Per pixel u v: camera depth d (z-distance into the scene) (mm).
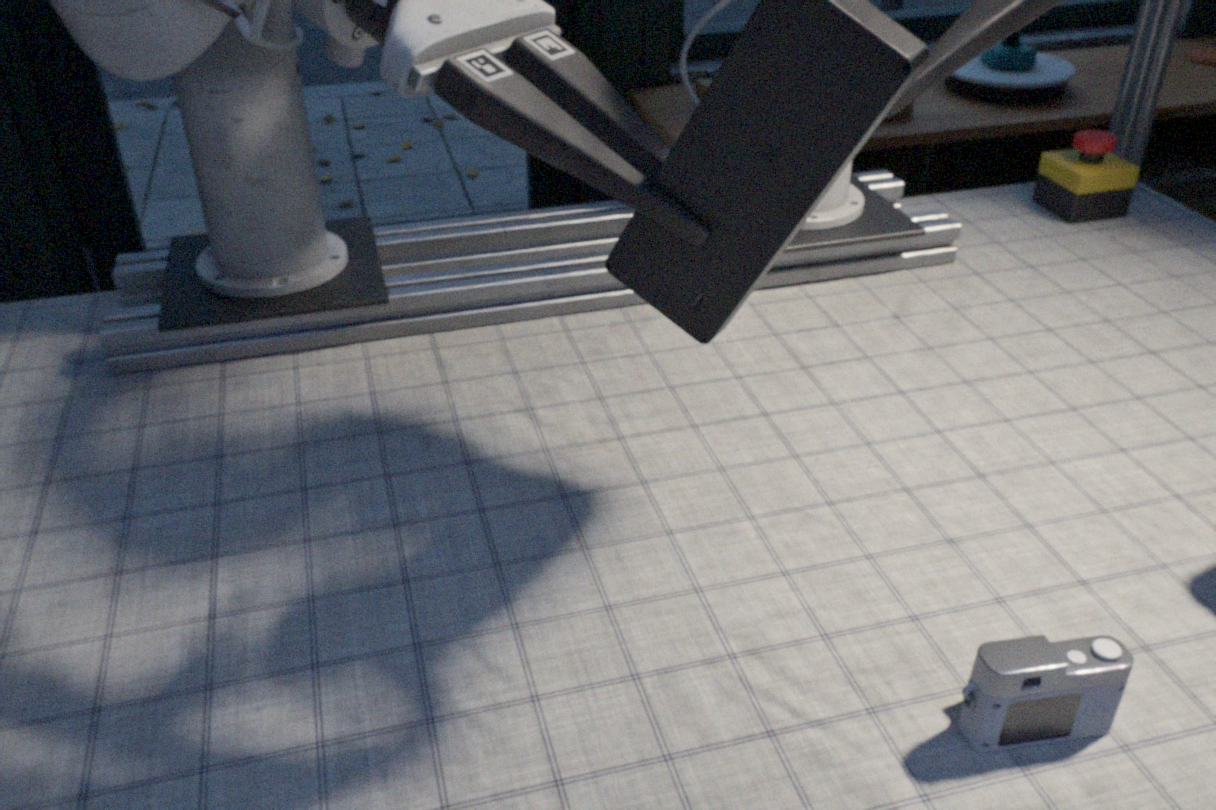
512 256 1038
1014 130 2048
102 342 860
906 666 607
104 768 553
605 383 864
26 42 1936
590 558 686
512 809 530
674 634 629
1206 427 806
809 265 1006
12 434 808
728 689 594
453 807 531
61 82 1982
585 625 636
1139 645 620
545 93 497
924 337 923
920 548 692
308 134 883
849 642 623
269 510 729
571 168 463
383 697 591
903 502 732
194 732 572
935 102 2147
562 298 953
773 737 566
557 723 575
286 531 710
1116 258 1051
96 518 723
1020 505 729
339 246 952
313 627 636
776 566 678
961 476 756
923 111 2101
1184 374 869
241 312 870
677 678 601
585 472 763
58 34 1940
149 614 646
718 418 820
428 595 658
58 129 2021
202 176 862
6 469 771
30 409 837
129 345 868
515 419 821
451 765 552
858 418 819
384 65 464
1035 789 538
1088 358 891
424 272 943
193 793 540
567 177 2327
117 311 885
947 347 908
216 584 668
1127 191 1117
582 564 681
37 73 1964
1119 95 1184
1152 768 549
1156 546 693
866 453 780
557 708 583
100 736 570
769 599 653
